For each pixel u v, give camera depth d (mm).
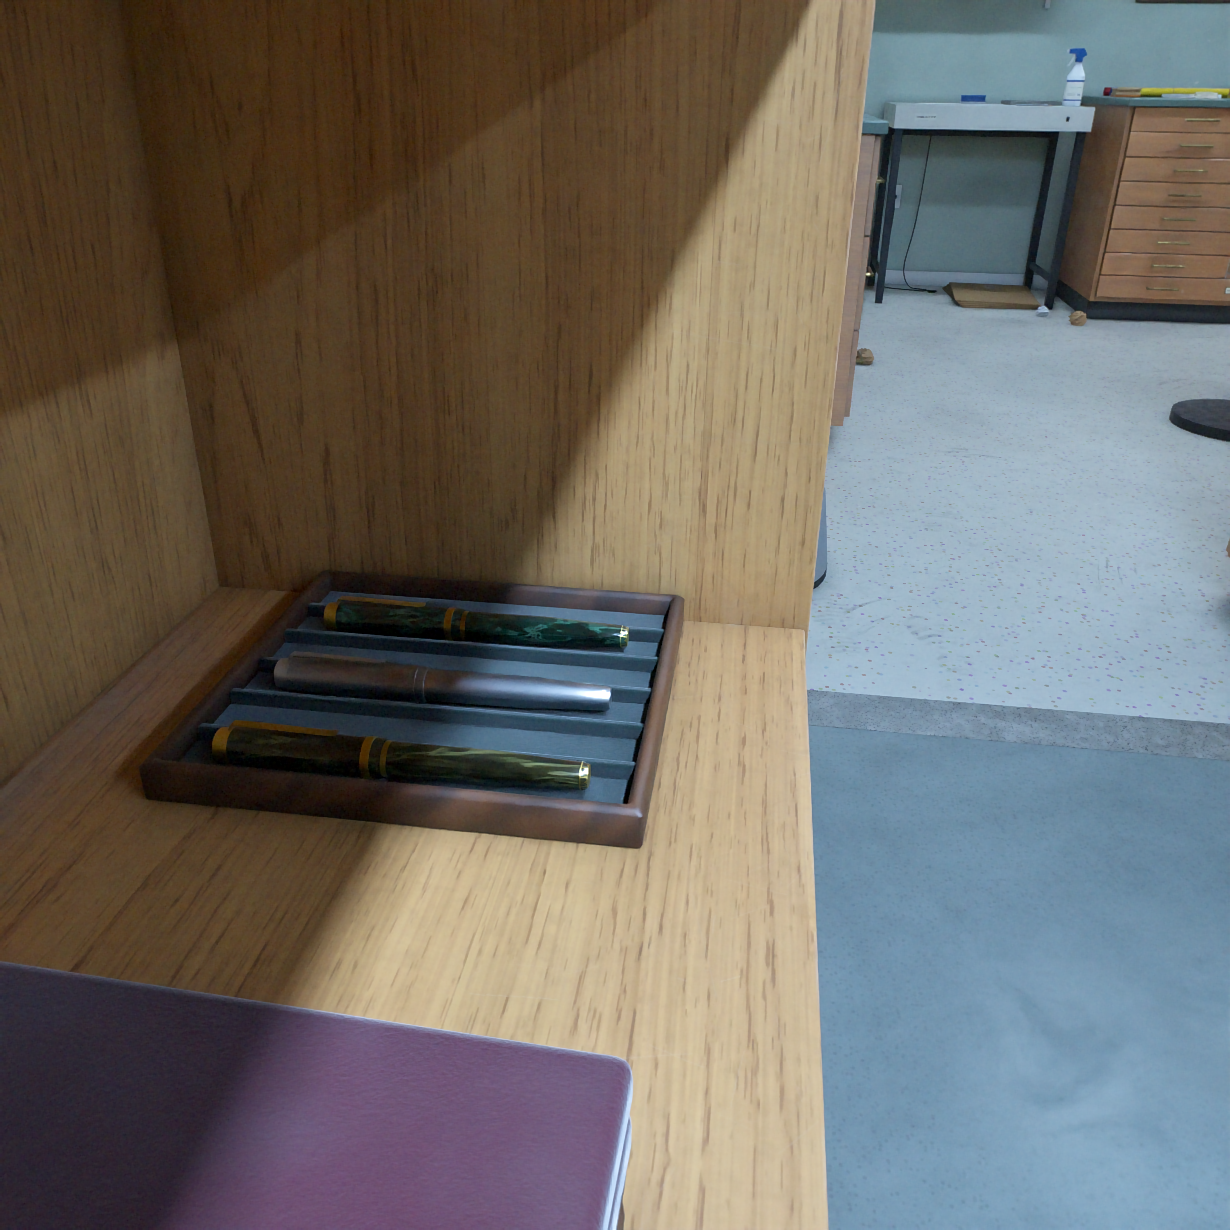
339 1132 196
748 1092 269
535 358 458
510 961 308
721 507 476
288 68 420
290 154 435
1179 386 3921
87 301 413
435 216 437
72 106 396
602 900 331
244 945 312
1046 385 3914
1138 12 5137
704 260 430
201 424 494
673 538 486
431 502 495
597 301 443
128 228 436
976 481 2960
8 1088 204
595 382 459
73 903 328
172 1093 203
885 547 2533
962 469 3051
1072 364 4212
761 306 435
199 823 363
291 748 373
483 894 333
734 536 482
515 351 458
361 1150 193
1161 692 1941
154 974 302
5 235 366
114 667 448
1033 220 5607
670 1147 255
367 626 467
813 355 441
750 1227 237
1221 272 4817
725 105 404
